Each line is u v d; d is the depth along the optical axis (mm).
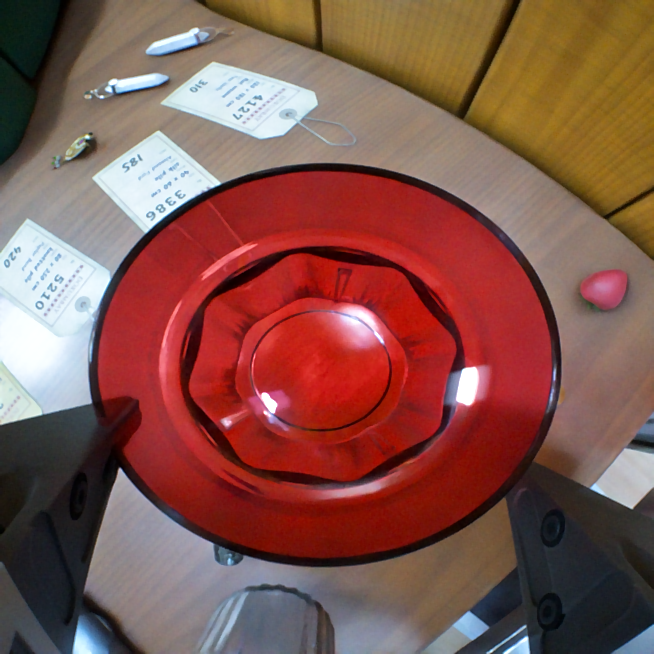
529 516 107
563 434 283
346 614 281
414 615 283
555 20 148
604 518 93
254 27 274
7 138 243
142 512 273
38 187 262
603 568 77
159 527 274
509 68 201
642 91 156
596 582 78
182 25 261
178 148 266
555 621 85
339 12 216
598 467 284
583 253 280
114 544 273
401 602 282
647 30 132
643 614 64
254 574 277
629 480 1216
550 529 95
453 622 285
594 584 78
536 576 98
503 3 154
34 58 246
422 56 231
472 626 1055
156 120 264
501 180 276
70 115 260
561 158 261
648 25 130
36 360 267
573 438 283
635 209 258
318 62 267
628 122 186
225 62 264
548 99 210
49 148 261
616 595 73
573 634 80
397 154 273
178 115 265
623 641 66
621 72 154
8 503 60
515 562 285
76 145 256
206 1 265
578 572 84
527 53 178
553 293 280
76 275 266
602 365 282
